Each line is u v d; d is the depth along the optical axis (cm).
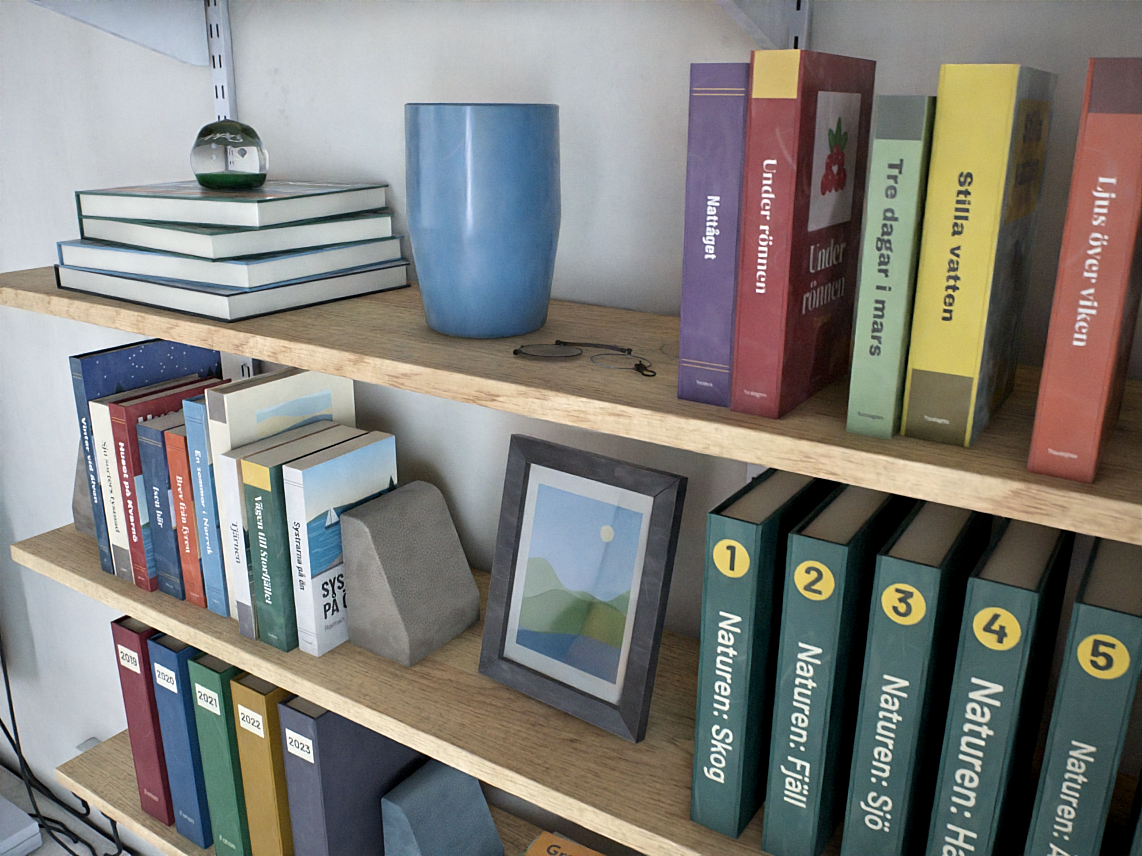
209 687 95.8
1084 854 52.9
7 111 133.7
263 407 89.1
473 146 68.8
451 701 81.1
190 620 93.1
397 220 99.7
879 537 62.2
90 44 119.9
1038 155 55.0
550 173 72.4
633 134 82.8
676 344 73.7
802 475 67.9
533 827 109.5
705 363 58.4
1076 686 50.8
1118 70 42.0
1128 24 61.7
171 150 116.4
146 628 103.0
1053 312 46.0
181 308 83.1
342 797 92.4
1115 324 44.7
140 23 97.6
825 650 58.5
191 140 114.0
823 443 52.4
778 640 65.4
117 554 100.3
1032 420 56.6
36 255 138.8
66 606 161.4
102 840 172.4
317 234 86.3
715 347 57.8
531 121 69.8
